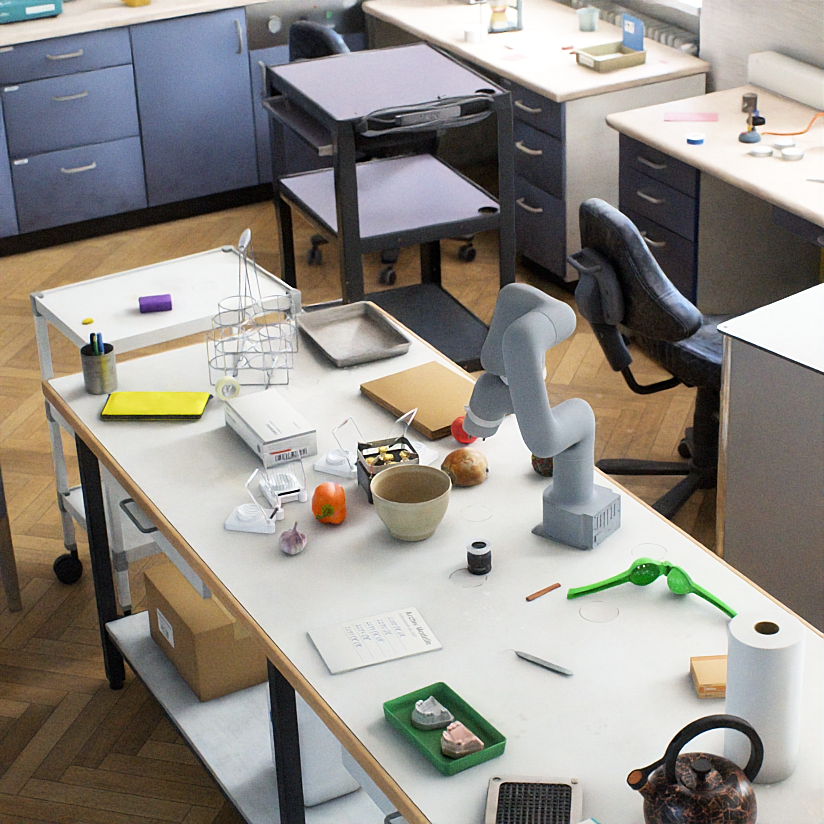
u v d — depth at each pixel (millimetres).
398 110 5706
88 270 7515
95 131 7600
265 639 3553
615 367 5322
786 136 6126
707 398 5476
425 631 3545
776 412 4633
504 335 3638
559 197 6890
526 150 6946
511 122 5890
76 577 5400
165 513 3992
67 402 4483
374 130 5726
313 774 4101
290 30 7033
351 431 4296
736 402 4734
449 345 6290
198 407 4382
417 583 3708
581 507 3797
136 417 4375
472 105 5819
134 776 4604
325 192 6257
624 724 3274
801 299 4825
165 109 7704
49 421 5210
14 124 7431
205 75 7731
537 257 7140
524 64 7020
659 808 2918
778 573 4802
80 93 7511
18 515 5774
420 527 3813
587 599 3634
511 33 7399
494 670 3434
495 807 3054
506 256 6074
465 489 4037
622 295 5125
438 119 5772
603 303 5183
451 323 6449
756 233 6298
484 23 7543
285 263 6529
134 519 4160
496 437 4244
